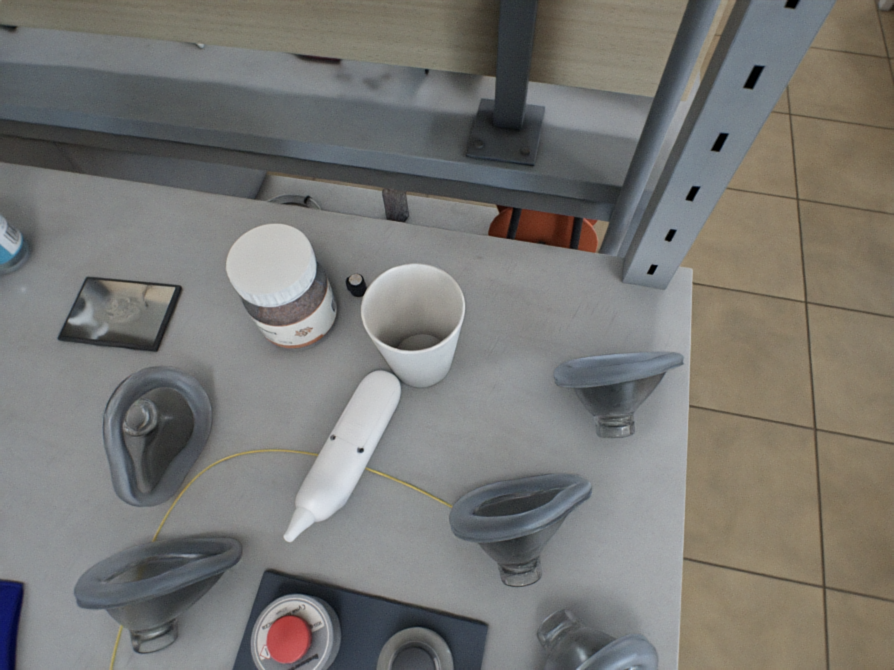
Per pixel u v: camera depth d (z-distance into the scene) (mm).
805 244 1443
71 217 585
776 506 1158
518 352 498
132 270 552
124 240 568
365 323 407
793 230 1464
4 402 493
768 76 317
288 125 605
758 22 292
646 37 496
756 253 1436
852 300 1366
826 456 1200
